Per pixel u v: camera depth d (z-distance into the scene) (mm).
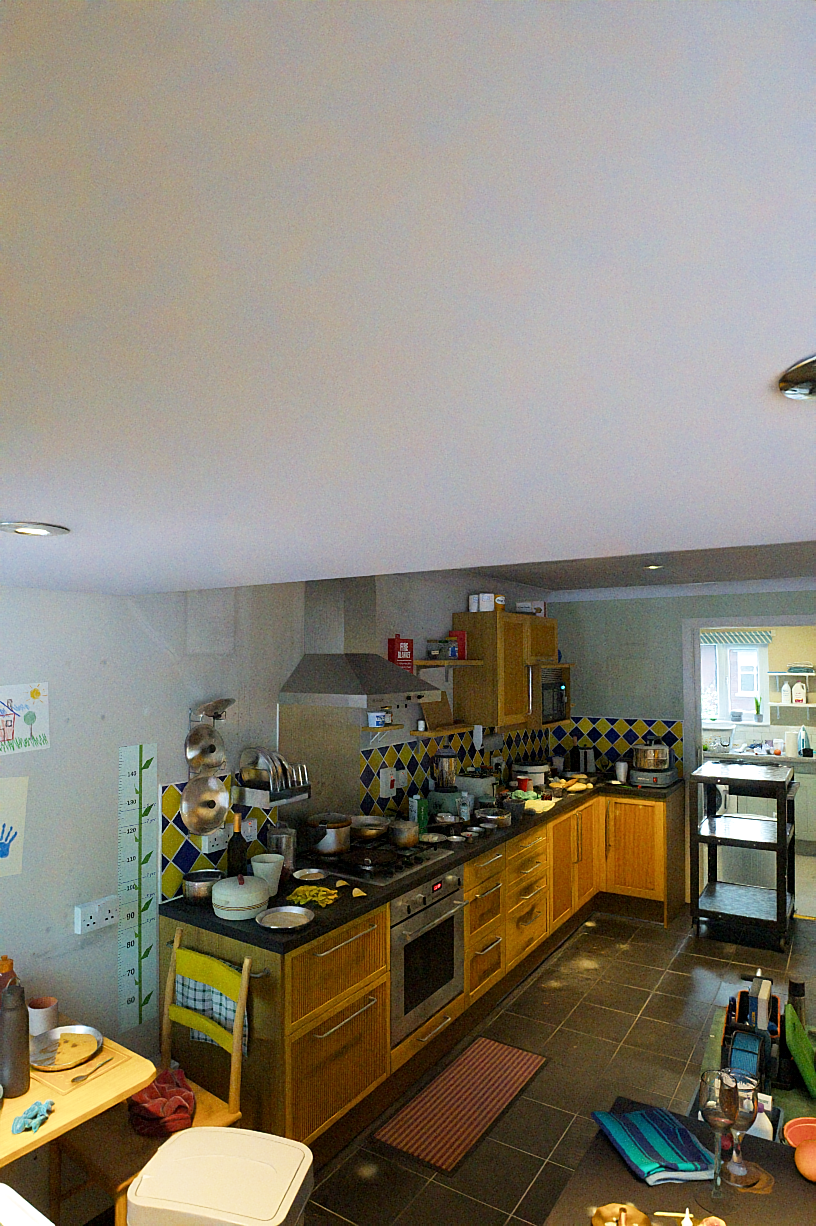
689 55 242
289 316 446
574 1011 3471
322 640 3166
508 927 3560
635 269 389
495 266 388
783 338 470
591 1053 3081
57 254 370
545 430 674
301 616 3220
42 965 2122
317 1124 2276
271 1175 1555
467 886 3206
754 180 310
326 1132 2388
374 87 260
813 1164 1087
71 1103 1571
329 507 1019
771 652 6887
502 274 396
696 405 602
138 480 857
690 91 259
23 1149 1416
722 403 596
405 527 1176
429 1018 2911
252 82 257
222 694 2802
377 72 253
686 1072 2907
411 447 729
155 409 612
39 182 310
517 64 249
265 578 1917
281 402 599
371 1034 2552
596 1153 1199
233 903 2339
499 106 270
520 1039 3212
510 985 3698
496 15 228
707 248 366
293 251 373
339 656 3090
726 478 848
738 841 4252
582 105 269
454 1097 2760
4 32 229
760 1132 2244
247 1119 2210
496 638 4237
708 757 6648
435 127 282
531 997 3629
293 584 3182
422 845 3326
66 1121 1505
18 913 2069
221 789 2729
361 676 2956
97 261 378
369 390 573
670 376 540
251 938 2237
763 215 336
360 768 3542
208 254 374
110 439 695
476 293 418
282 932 2239
